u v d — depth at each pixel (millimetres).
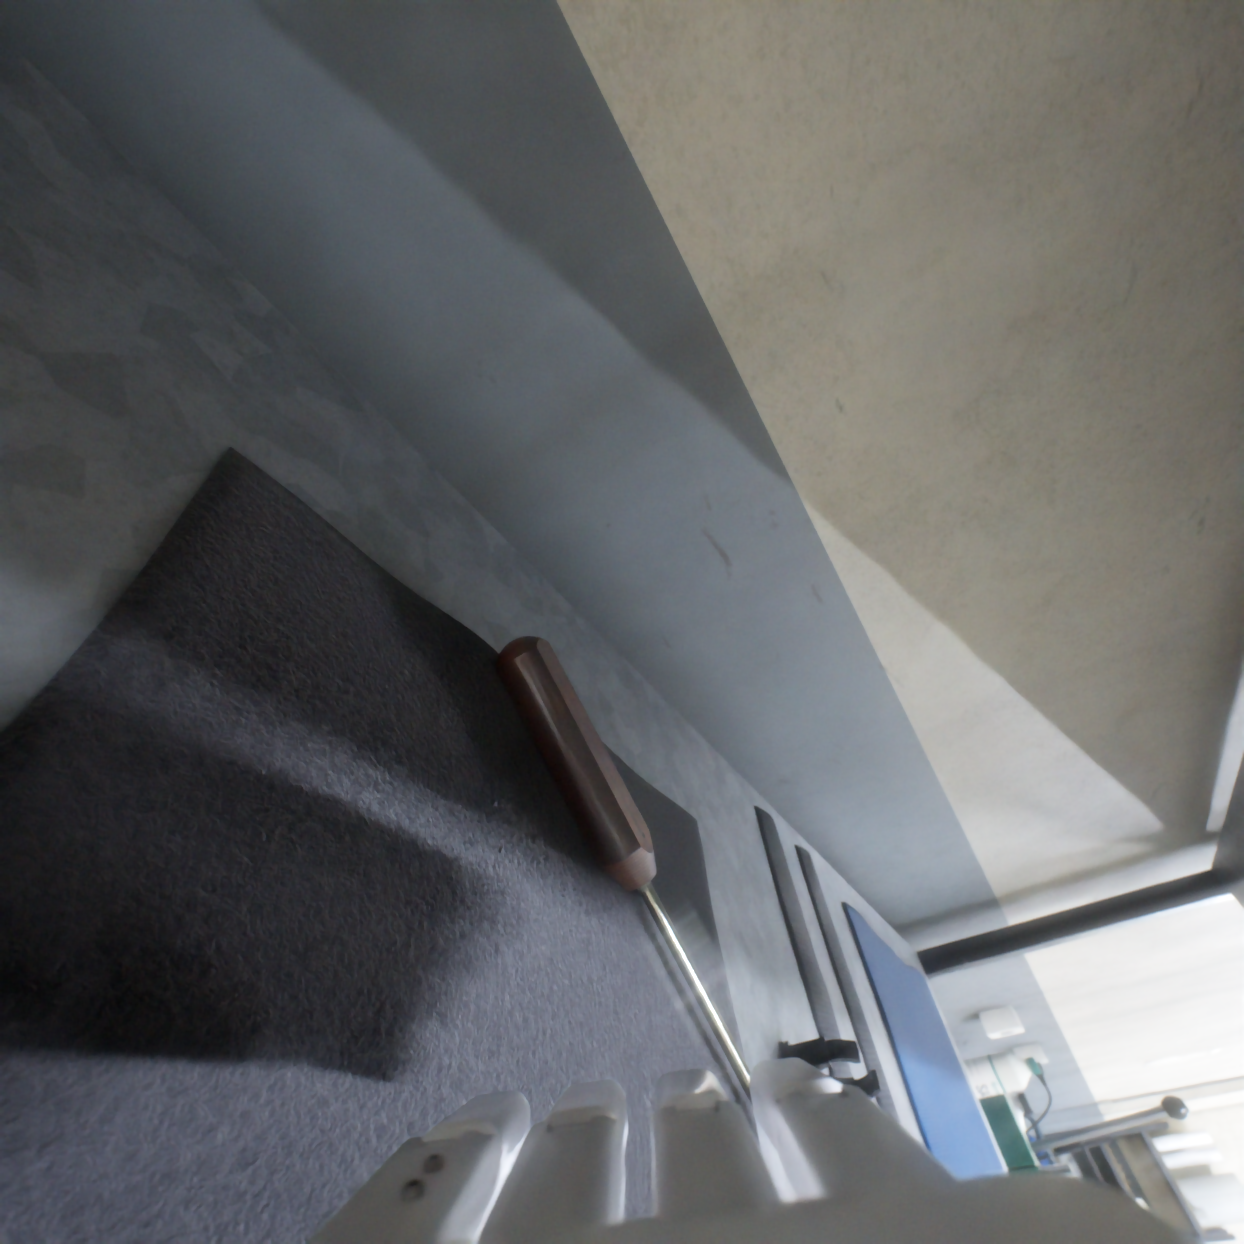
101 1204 89
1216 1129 5870
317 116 215
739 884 392
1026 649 476
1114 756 616
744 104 225
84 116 209
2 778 101
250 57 203
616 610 399
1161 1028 1945
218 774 133
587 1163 76
